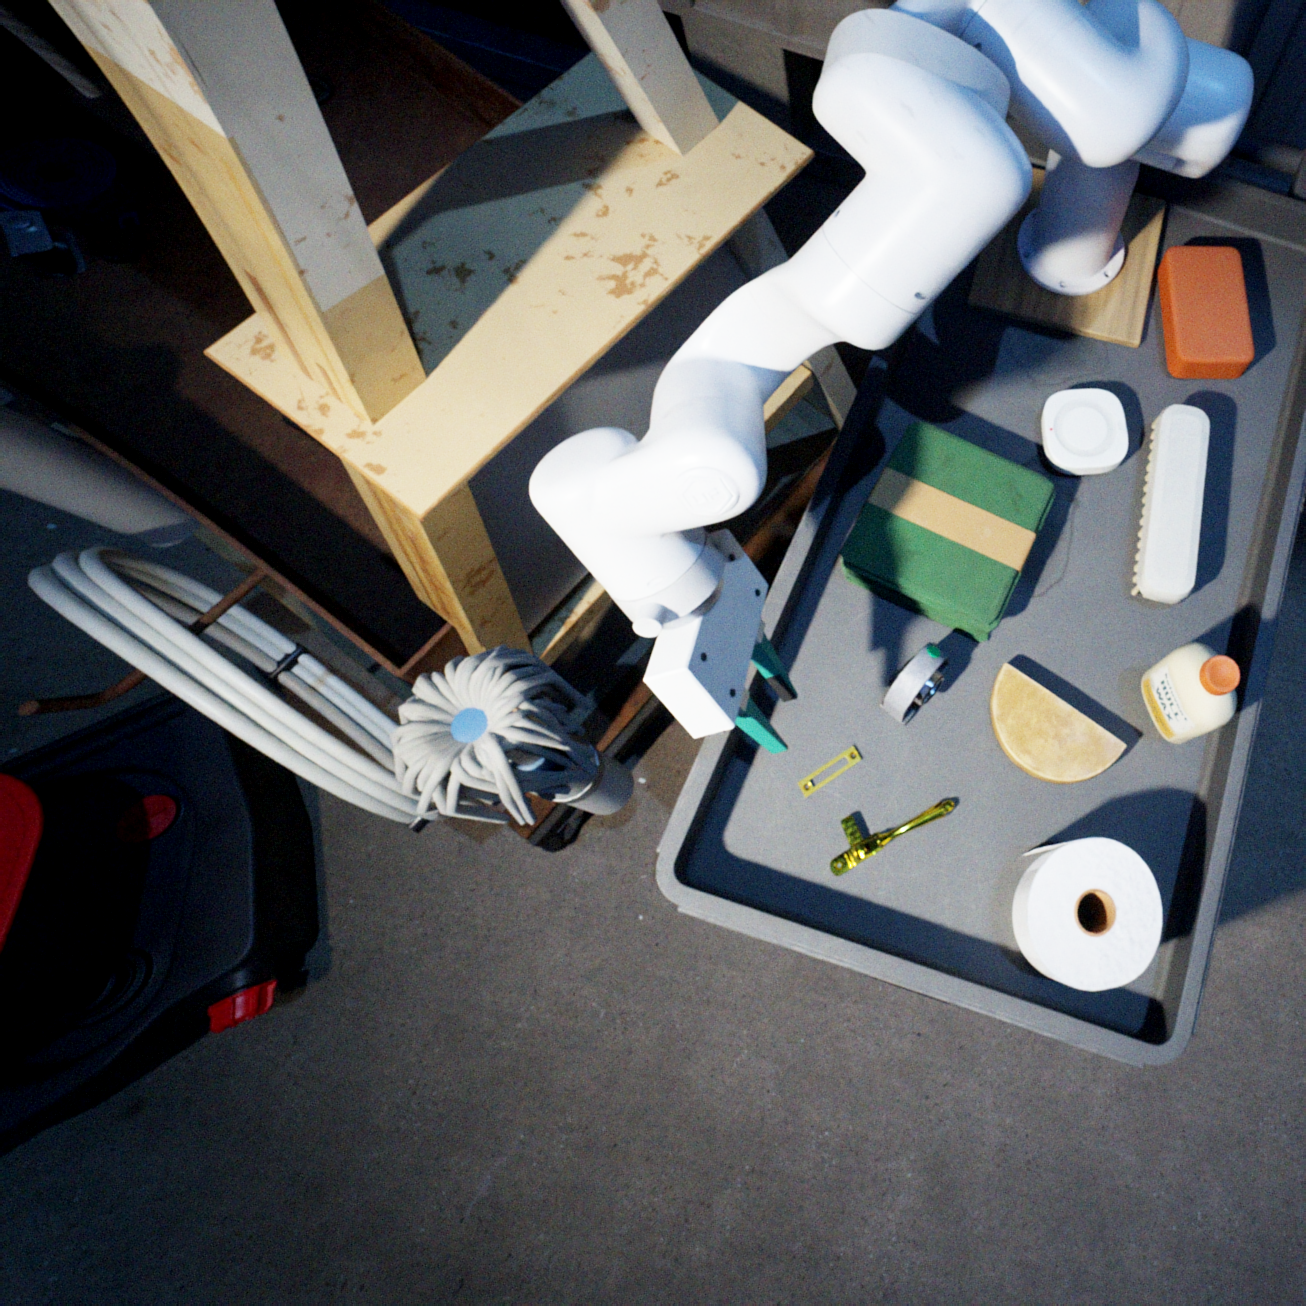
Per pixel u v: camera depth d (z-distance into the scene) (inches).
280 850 60.92
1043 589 44.60
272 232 23.24
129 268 52.45
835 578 43.69
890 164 26.79
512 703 34.86
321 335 26.31
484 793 37.06
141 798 60.04
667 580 30.52
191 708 61.01
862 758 41.05
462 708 35.58
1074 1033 36.04
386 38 57.20
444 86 57.43
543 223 32.42
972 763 41.48
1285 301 52.03
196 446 49.44
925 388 47.66
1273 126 69.26
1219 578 45.80
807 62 81.50
